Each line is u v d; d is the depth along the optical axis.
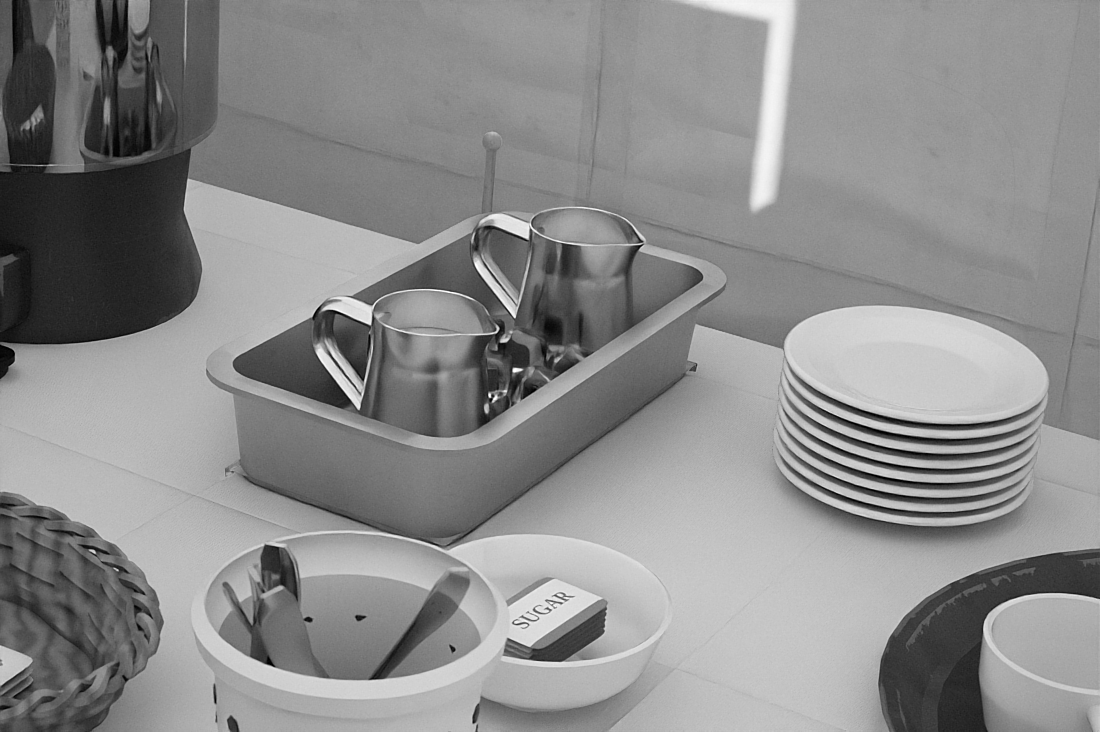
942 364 1.292
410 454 1.179
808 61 1.537
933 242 1.533
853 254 1.567
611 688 1.041
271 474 1.237
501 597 0.889
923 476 1.220
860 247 1.562
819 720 1.076
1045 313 1.505
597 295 1.344
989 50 1.469
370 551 0.929
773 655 1.126
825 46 1.527
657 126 1.611
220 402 1.341
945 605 1.144
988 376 1.281
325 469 1.215
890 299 1.563
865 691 1.101
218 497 1.235
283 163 1.789
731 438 1.343
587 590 1.120
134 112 1.351
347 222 1.774
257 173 1.808
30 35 1.308
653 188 1.628
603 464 1.302
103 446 1.280
